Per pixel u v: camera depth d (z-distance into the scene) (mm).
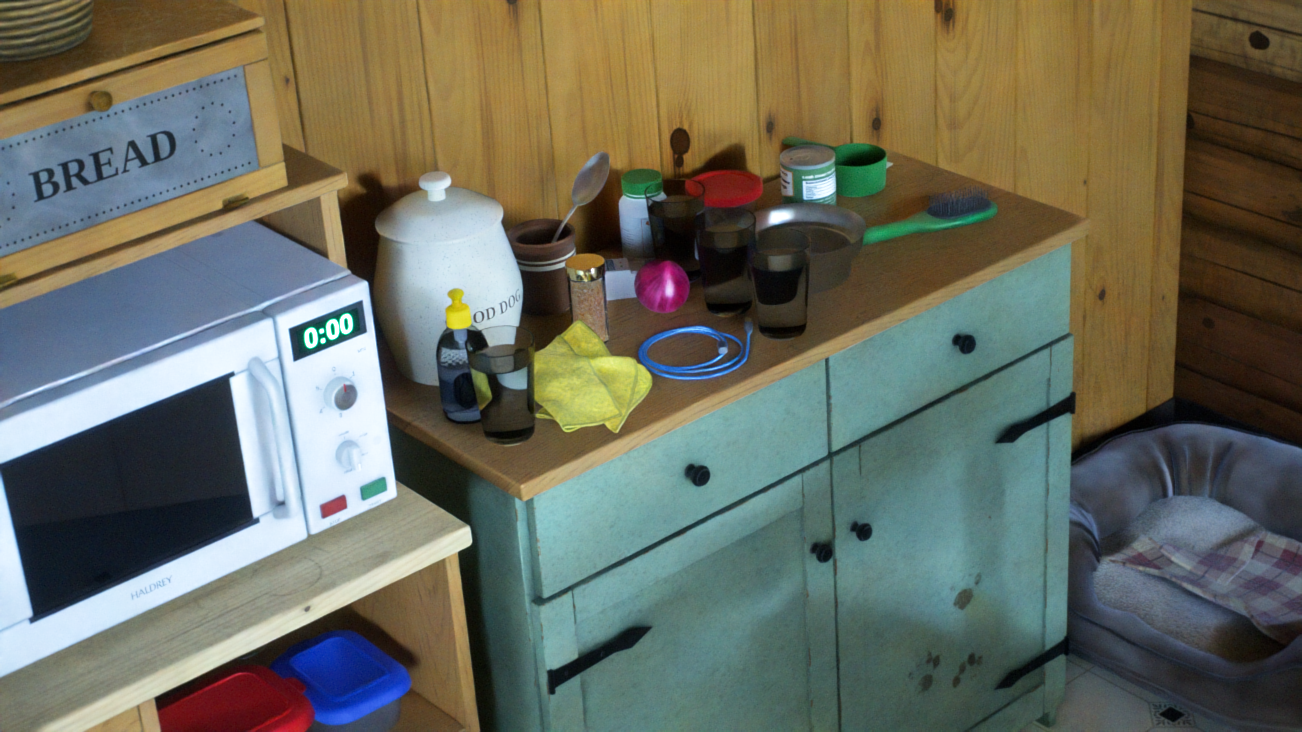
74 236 2181
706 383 2683
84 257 2201
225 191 2278
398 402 2691
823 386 2801
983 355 2998
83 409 2153
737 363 2724
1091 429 4006
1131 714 3459
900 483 2975
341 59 2701
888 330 2850
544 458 2546
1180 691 3427
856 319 2810
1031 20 3531
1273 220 3828
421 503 2464
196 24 2238
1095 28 3645
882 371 2868
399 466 2734
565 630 2634
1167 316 4051
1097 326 3916
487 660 2732
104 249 2210
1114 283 3909
